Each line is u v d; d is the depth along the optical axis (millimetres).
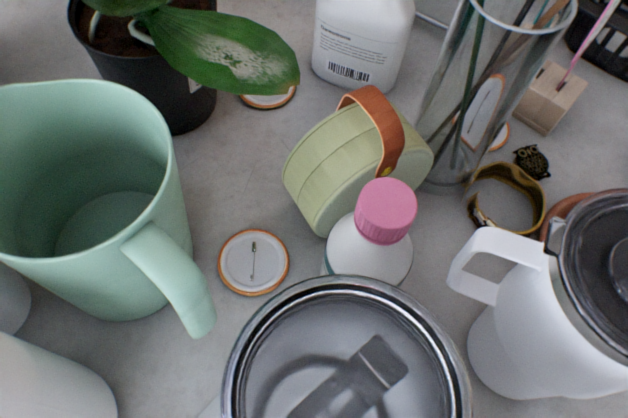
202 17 371
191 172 450
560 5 267
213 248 416
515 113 492
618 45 553
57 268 262
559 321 246
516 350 292
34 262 252
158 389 362
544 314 256
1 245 301
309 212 376
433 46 538
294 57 338
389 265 302
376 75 472
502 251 264
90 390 308
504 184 460
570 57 540
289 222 431
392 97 502
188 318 295
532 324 269
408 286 409
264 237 417
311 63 518
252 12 549
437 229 434
